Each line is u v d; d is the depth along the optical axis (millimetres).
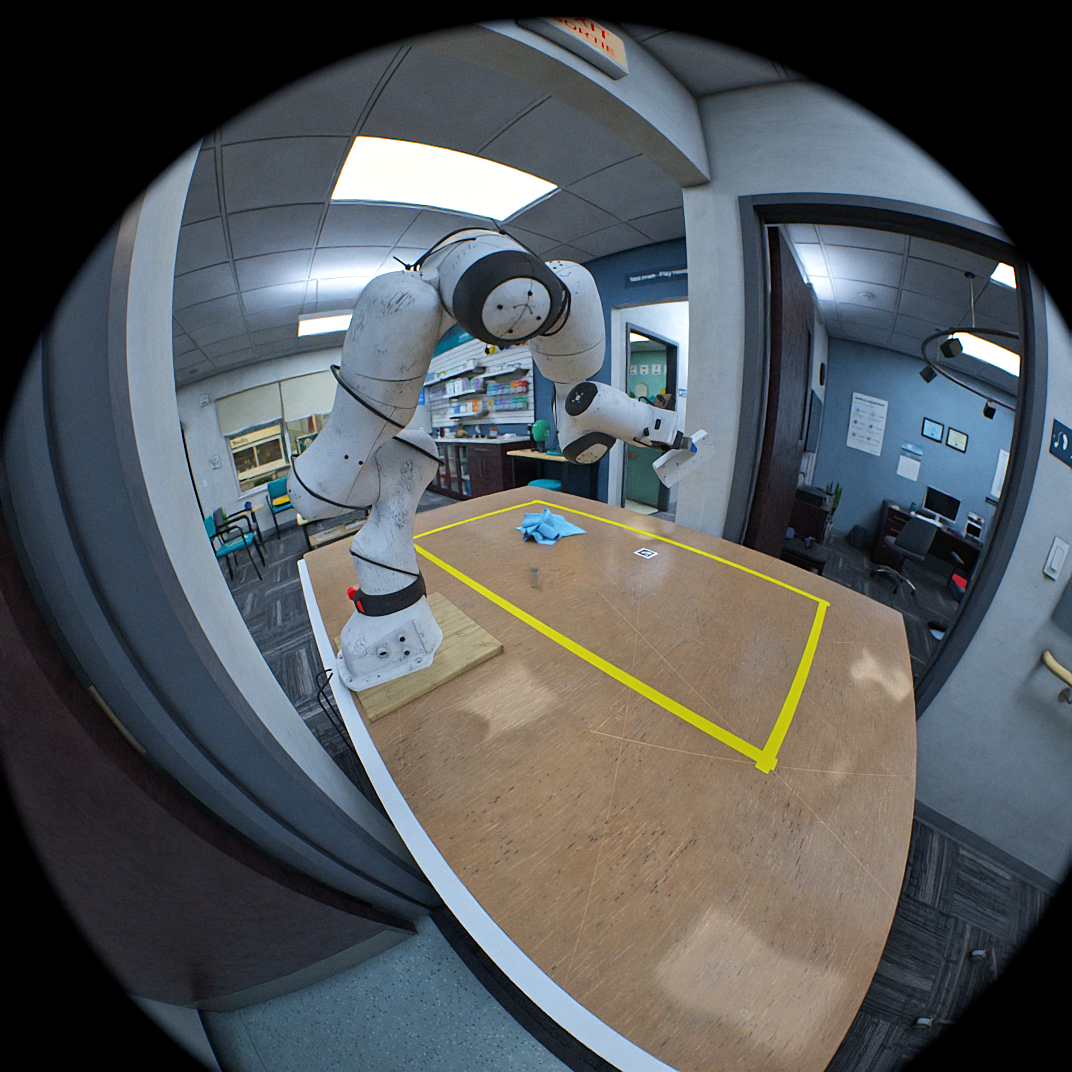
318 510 376
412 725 469
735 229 552
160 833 139
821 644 599
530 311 232
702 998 151
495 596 790
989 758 428
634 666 581
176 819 159
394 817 341
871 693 460
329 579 894
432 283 225
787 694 494
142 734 155
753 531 1185
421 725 470
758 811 329
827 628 646
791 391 994
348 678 517
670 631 664
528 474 3692
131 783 117
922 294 742
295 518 4299
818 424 2431
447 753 430
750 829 311
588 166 760
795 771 367
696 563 935
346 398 291
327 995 375
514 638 655
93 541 93
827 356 2666
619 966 197
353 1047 246
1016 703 348
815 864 247
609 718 486
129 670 136
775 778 365
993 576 406
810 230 819
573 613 726
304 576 929
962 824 486
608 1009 157
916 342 1440
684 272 1591
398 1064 241
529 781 398
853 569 2723
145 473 150
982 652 471
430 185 816
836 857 244
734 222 536
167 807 155
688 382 1002
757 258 573
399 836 835
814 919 189
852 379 2566
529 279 205
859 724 408
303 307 1885
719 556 981
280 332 2224
